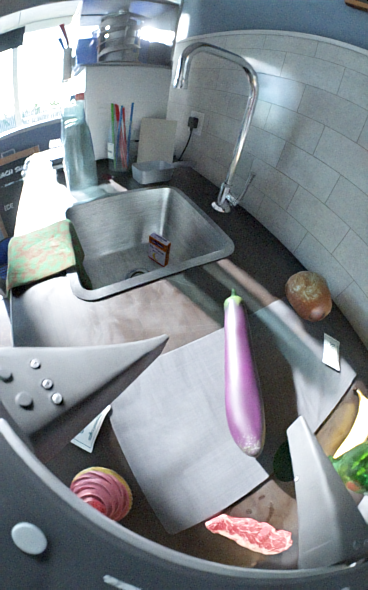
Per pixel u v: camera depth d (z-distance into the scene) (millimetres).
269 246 444
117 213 521
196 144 595
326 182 300
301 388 252
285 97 272
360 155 210
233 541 121
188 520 140
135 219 568
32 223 384
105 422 202
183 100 540
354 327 336
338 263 341
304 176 339
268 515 143
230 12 182
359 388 258
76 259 334
